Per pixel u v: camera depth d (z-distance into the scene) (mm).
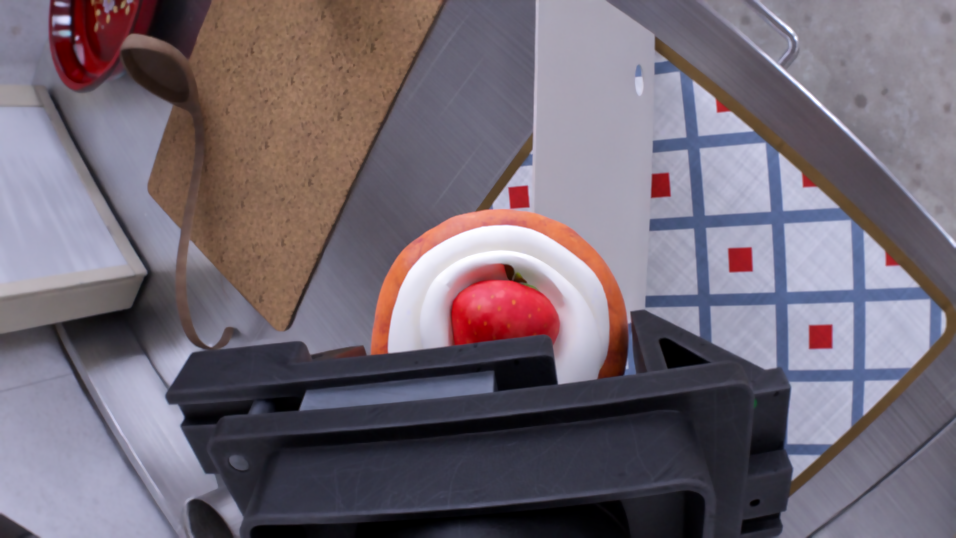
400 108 541
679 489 105
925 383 376
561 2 296
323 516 111
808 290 406
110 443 676
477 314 166
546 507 107
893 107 1087
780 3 1162
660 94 437
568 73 309
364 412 128
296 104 589
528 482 111
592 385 124
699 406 119
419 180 540
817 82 1151
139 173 724
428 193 537
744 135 414
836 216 392
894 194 376
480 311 166
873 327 387
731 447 124
